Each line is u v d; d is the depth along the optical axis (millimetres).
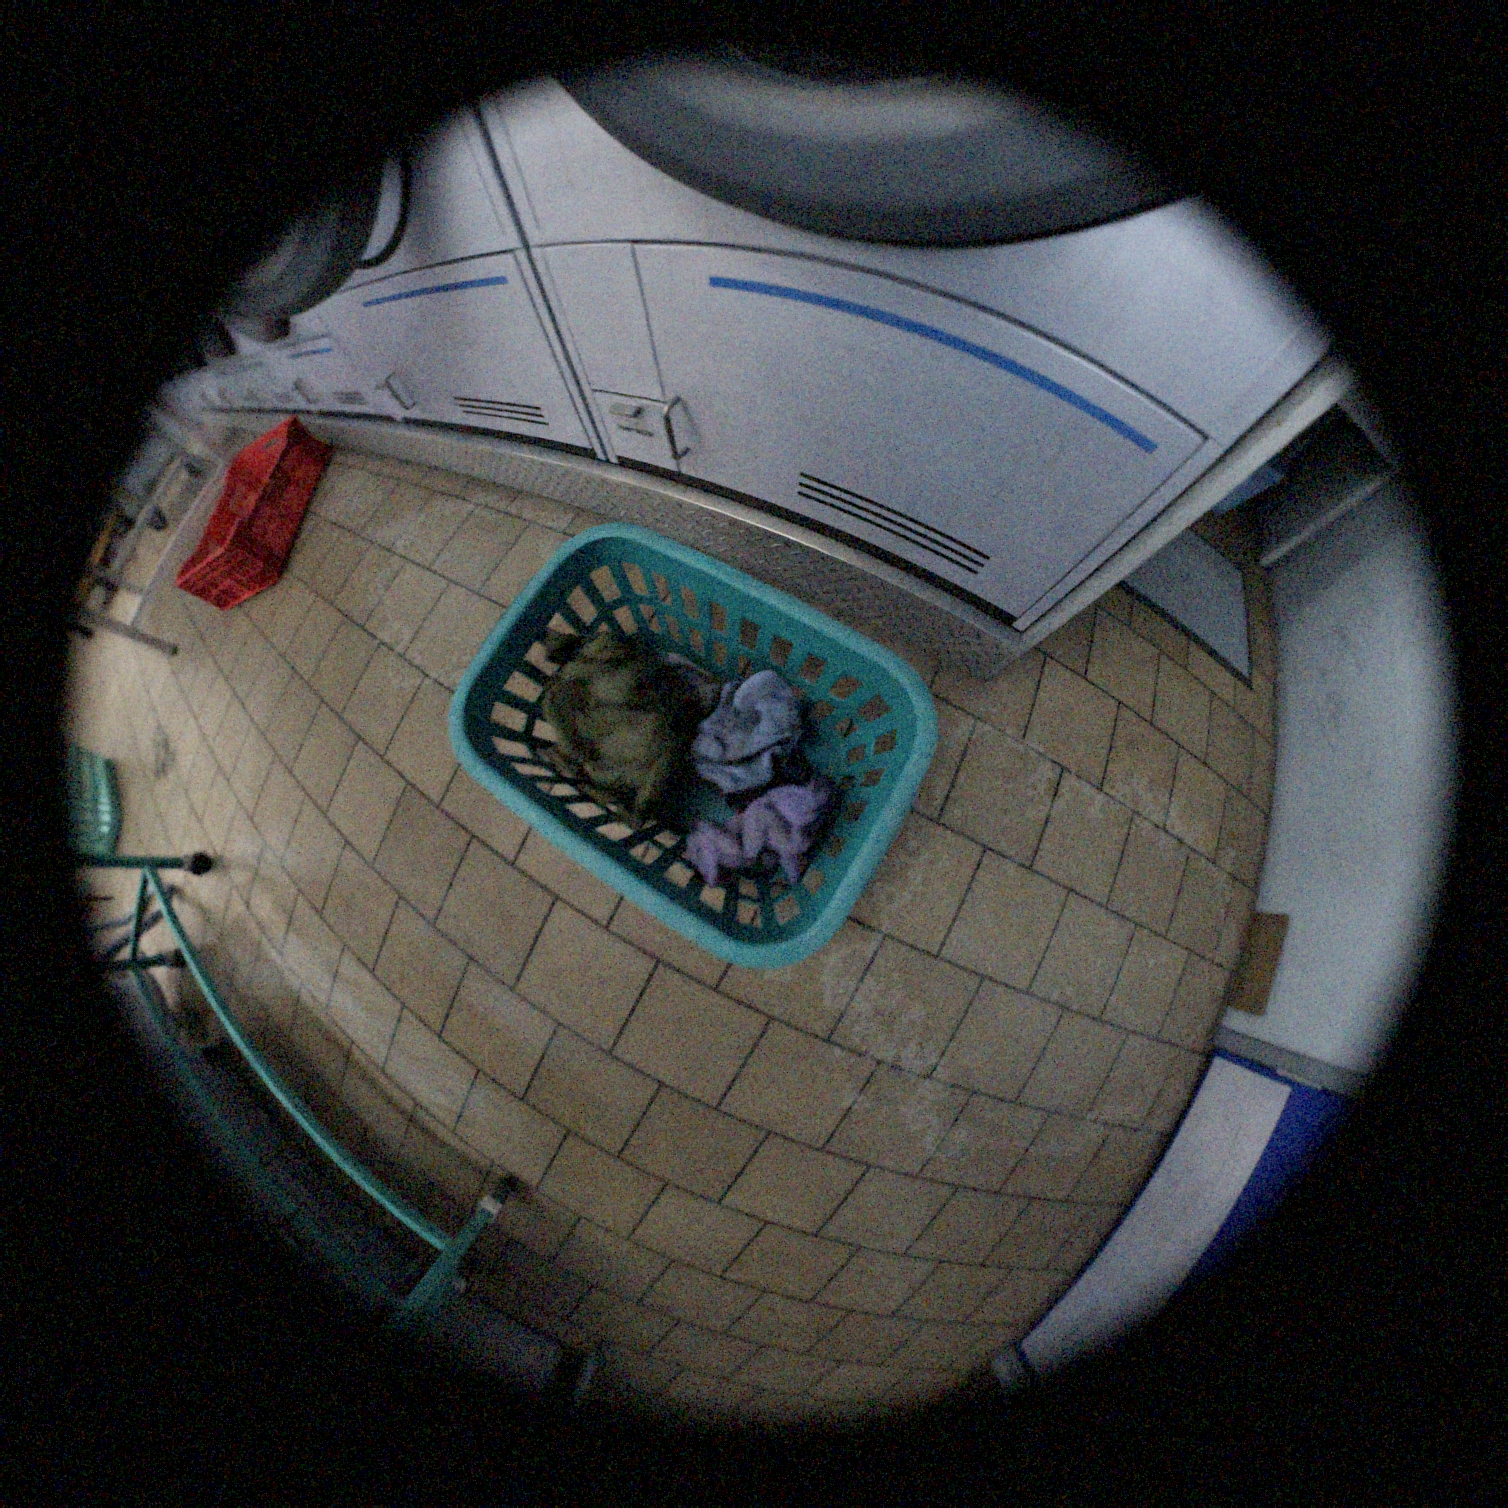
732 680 681
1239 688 710
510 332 404
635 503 706
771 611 481
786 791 465
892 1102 555
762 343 339
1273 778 659
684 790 667
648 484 644
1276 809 629
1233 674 717
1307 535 610
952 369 284
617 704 469
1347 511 486
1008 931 616
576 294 331
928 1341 389
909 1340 394
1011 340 232
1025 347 231
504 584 764
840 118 105
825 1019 592
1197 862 626
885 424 377
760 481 552
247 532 663
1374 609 421
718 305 310
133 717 731
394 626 752
